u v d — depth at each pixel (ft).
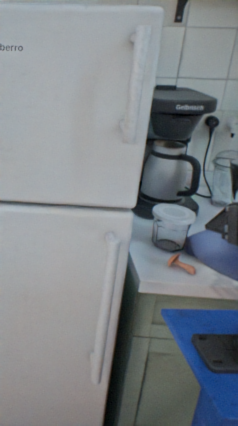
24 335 2.945
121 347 3.409
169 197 3.705
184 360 3.151
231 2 3.922
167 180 3.653
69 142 2.423
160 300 2.960
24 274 2.768
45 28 2.219
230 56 4.088
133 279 3.143
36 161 2.484
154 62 2.227
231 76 4.149
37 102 2.361
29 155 2.475
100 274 2.709
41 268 2.739
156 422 3.395
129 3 4.014
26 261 2.732
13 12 2.208
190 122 3.446
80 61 2.260
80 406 3.124
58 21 2.200
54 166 2.483
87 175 2.482
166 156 3.635
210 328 2.322
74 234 2.627
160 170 3.657
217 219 2.747
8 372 3.079
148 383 3.263
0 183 2.557
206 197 4.197
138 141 2.380
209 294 2.783
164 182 3.667
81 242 2.642
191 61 4.139
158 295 2.947
